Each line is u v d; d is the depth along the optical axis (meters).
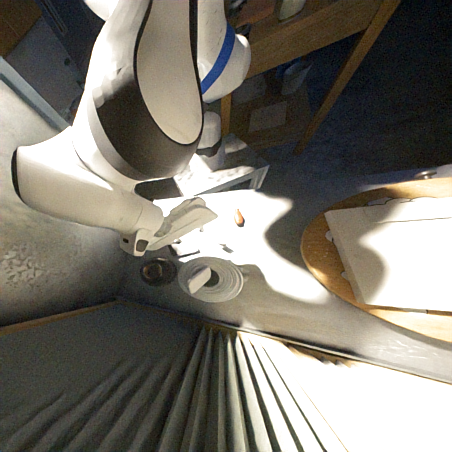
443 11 1.167
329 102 0.867
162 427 0.133
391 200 0.285
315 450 0.113
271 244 0.378
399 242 0.254
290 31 0.623
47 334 0.231
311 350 0.272
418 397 0.191
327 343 0.281
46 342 0.213
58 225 0.316
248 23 0.664
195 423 0.120
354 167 1.049
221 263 0.363
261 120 1.212
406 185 0.284
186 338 0.314
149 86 0.078
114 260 0.488
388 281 0.240
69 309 0.353
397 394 0.183
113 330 0.268
